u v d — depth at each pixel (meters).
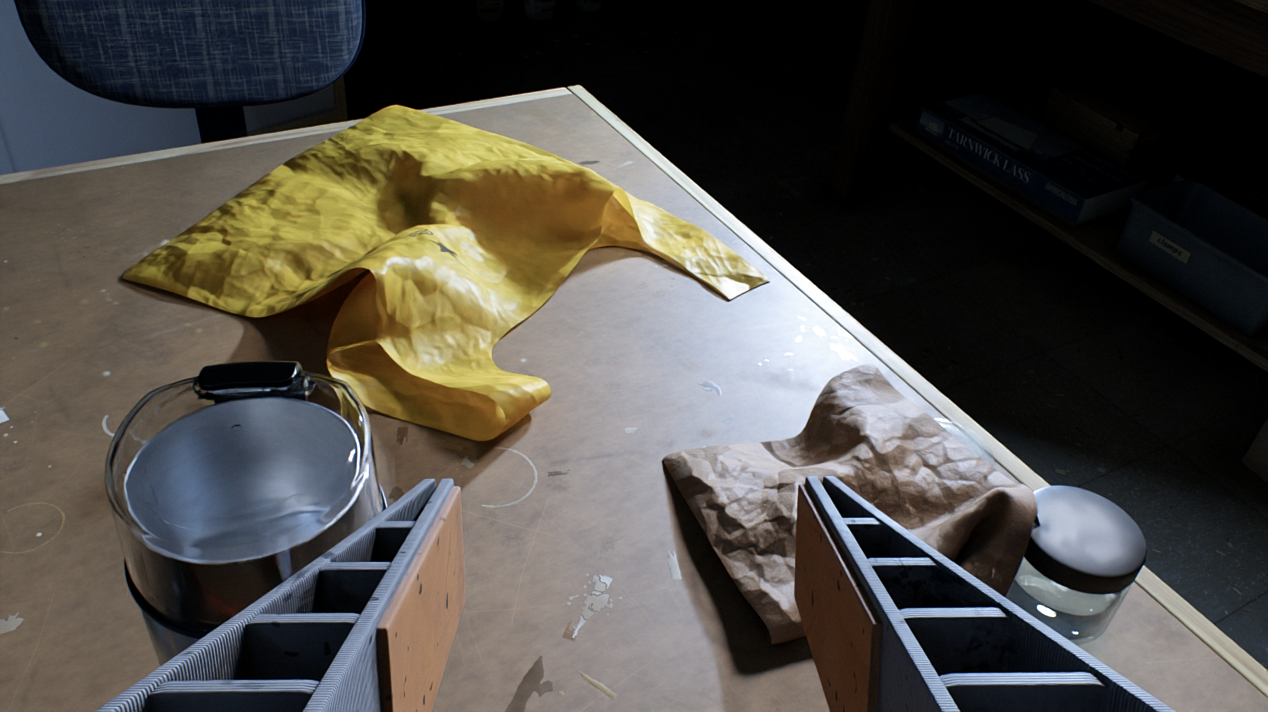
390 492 0.616
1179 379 2.062
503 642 0.539
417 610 0.109
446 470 0.634
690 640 0.550
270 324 0.733
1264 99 3.305
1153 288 1.909
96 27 1.227
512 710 0.508
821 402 0.676
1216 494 1.802
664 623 0.557
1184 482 1.820
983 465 0.613
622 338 0.756
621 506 0.623
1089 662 0.086
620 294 0.800
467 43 3.113
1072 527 0.555
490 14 3.239
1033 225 2.515
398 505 0.126
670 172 0.965
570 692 0.519
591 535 0.602
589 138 1.007
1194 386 2.048
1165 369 2.085
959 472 0.615
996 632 0.096
